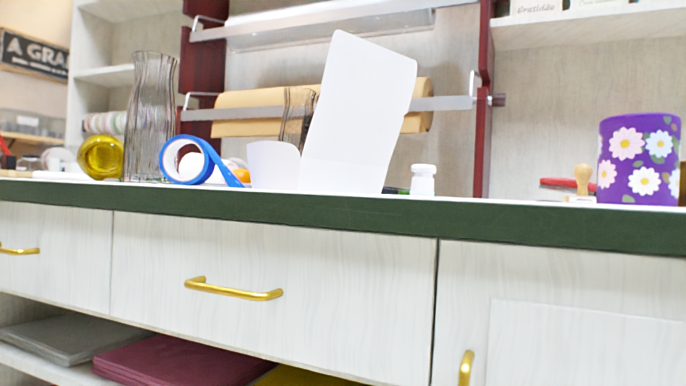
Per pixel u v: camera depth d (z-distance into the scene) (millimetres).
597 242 313
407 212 374
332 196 405
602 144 410
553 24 846
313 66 1224
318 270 428
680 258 306
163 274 516
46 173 809
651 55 884
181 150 1198
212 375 623
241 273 467
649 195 373
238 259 469
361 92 534
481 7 856
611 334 319
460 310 369
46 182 593
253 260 461
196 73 1238
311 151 523
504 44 969
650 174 373
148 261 527
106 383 633
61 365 683
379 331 400
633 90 896
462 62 1049
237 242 470
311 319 430
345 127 541
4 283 661
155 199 502
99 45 1537
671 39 869
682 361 300
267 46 1292
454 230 357
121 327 833
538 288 344
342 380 613
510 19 861
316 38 1107
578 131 939
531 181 978
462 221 355
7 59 2468
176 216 511
